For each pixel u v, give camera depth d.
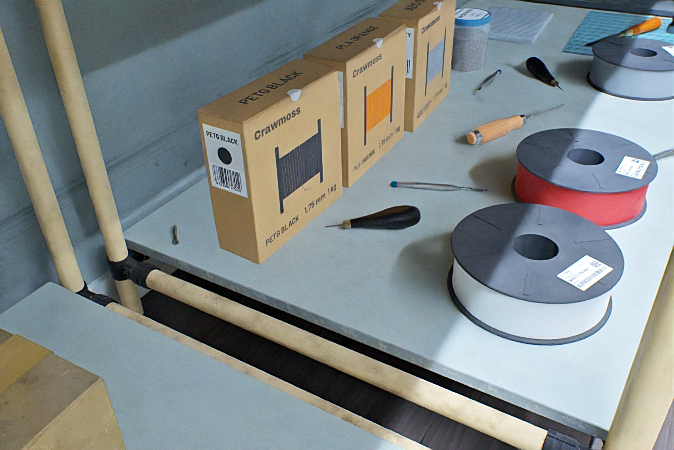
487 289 0.704
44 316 0.768
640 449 0.456
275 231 0.849
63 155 0.842
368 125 1.002
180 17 0.956
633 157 0.925
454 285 0.776
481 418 0.654
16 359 0.530
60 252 0.793
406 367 0.895
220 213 0.833
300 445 0.604
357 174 1.016
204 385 0.669
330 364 0.738
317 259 0.848
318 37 1.308
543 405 0.637
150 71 0.934
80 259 0.917
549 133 0.998
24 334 0.742
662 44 1.333
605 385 0.655
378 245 0.871
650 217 0.910
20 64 0.753
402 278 0.810
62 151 0.839
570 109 1.229
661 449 0.772
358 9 1.420
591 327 0.719
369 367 0.714
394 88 1.055
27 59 0.759
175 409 0.644
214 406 0.646
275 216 0.838
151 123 0.965
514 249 0.777
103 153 0.900
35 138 0.718
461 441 0.789
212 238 0.896
